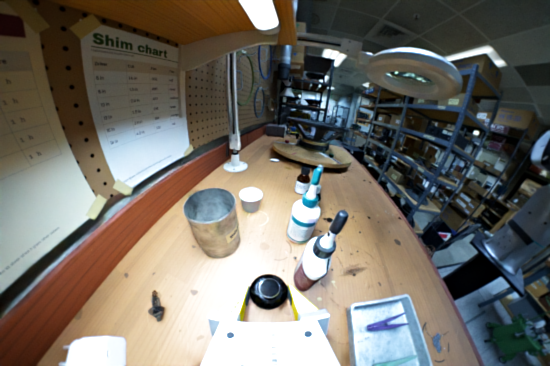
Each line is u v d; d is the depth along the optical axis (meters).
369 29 0.918
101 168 0.107
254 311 0.129
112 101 0.096
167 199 0.252
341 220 0.103
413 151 1.294
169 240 0.197
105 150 0.108
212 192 0.206
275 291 0.129
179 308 0.108
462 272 0.169
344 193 0.404
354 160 0.741
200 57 0.180
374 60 0.160
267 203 0.330
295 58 0.771
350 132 4.799
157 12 0.057
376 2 0.461
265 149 0.704
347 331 0.101
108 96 0.087
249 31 0.148
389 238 0.245
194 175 0.343
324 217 0.303
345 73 3.049
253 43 0.161
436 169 0.856
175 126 0.252
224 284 0.156
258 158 0.582
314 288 0.163
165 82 0.179
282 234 0.253
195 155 0.388
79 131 0.064
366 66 0.194
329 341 0.093
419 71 0.112
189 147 0.322
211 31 0.136
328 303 0.141
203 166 0.379
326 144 0.605
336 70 3.006
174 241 0.198
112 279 0.095
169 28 0.096
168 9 0.059
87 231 0.090
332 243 0.123
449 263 0.771
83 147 0.074
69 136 0.052
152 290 0.114
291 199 0.353
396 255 0.202
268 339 0.053
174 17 0.077
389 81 0.222
